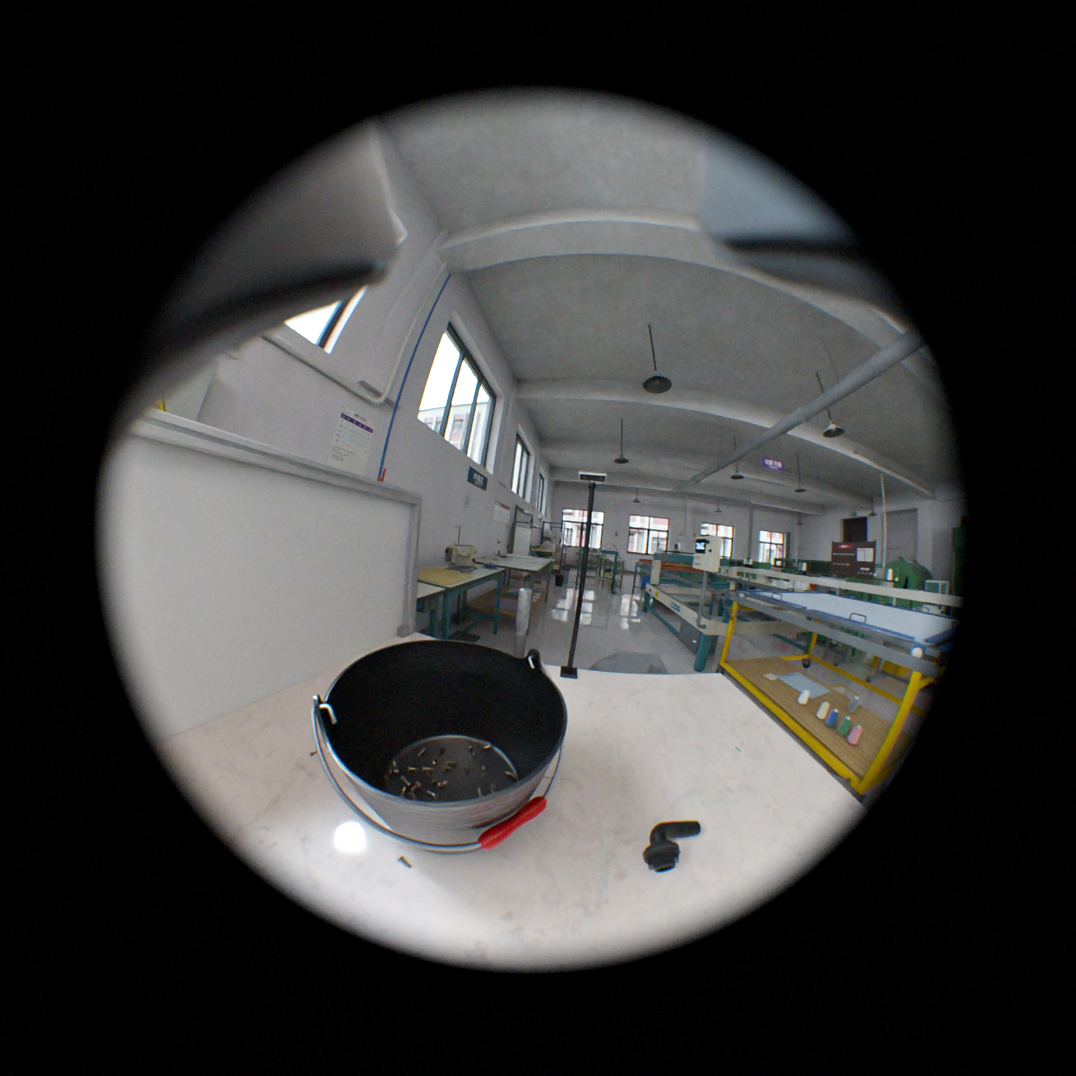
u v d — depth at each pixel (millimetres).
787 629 1490
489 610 2706
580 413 4786
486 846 108
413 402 1610
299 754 190
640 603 4477
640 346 2562
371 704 271
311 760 193
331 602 494
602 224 888
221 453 185
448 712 382
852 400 1460
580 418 5008
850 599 922
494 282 1846
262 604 298
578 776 298
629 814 205
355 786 112
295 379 692
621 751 357
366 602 629
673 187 531
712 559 1670
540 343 2859
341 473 473
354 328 905
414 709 345
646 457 5794
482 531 3327
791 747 219
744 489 7266
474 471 2866
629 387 3379
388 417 1395
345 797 95
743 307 1370
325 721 151
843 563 2404
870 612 570
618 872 109
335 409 976
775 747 242
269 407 609
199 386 244
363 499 598
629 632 2831
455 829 115
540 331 2618
